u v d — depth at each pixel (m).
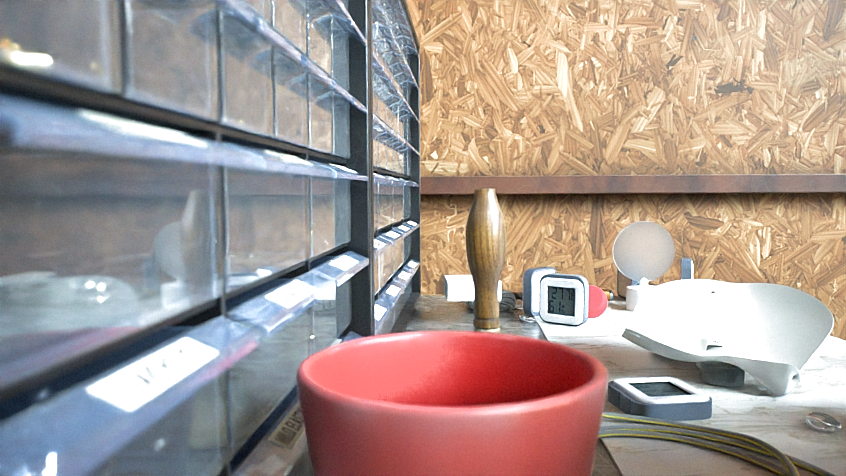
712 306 0.581
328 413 0.193
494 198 0.399
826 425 0.406
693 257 1.059
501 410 0.178
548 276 0.745
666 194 1.055
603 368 0.219
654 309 0.580
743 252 1.052
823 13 1.016
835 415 0.439
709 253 1.056
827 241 1.040
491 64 1.061
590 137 1.058
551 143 1.063
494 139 1.070
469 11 1.058
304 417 0.211
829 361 0.577
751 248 1.051
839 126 1.026
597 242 1.069
